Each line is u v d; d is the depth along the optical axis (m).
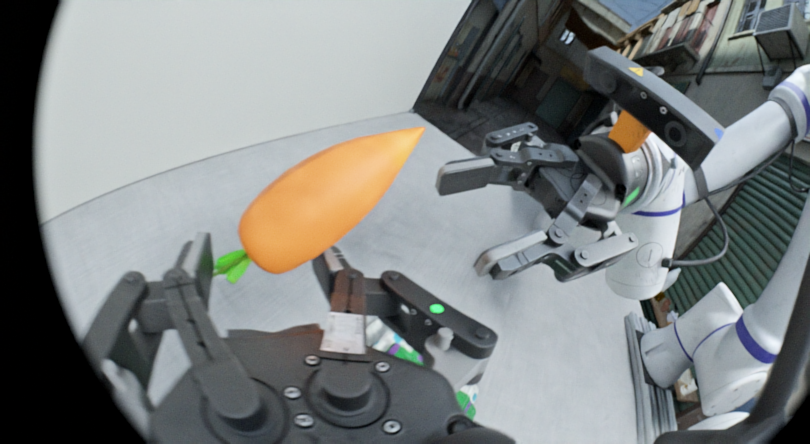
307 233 0.081
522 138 0.194
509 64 6.898
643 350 0.374
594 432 0.196
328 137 0.595
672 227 0.210
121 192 0.114
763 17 0.869
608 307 0.574
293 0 0.308
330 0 0.378
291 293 0.251
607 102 7.358
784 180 0.710
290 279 0.266
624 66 0.149
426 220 0.548
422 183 0.664
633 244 0.119
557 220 0.126
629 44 7.747
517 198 0.903
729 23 1.909
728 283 0.912
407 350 0.221
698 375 0.182
